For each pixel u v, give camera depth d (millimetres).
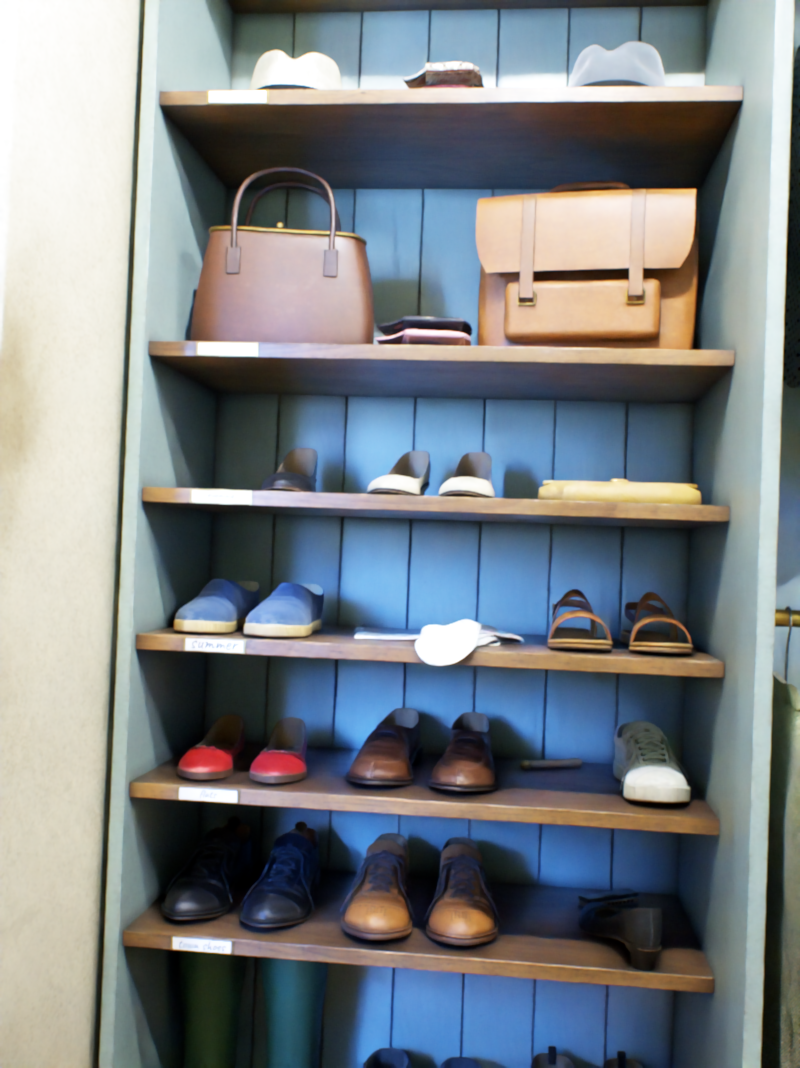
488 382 1749
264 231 1701
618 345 1648
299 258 1695
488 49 1950
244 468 1980
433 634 1570
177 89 1707
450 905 1635
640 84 1641
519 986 1903
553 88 1561
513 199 1662
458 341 1653
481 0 1919
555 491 1635
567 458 1917
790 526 1872
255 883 1711
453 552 1935
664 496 1598
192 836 1929
